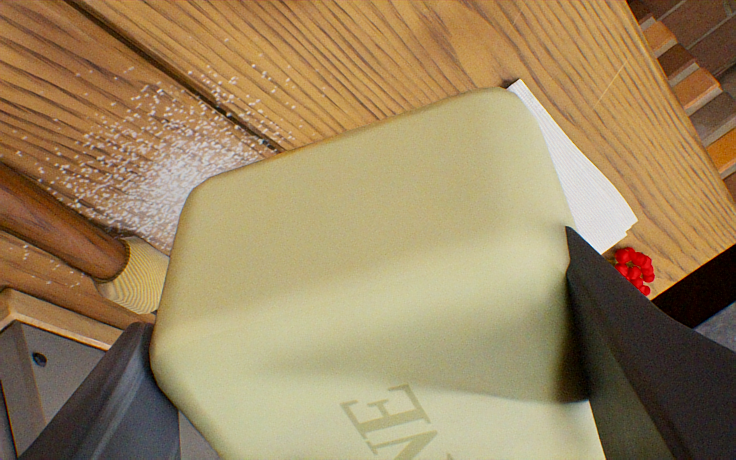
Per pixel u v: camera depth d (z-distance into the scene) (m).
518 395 0.120
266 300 0.118
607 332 0.098
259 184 0.136
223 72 0.398
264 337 0.116
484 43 0.449
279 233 0.126
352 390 0.120
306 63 0.413
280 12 0.387
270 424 0.124
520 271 0.109
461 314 0.111
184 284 0.126
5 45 0.348
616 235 0.625
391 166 0.127
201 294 0.123
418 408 0.122
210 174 0.438
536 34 0.459
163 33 0.371
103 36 0.365
